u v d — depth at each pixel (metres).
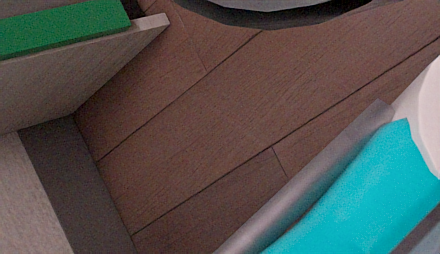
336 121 1.177
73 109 1.537
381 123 0.060
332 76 1.164
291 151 1.242
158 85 1.394
